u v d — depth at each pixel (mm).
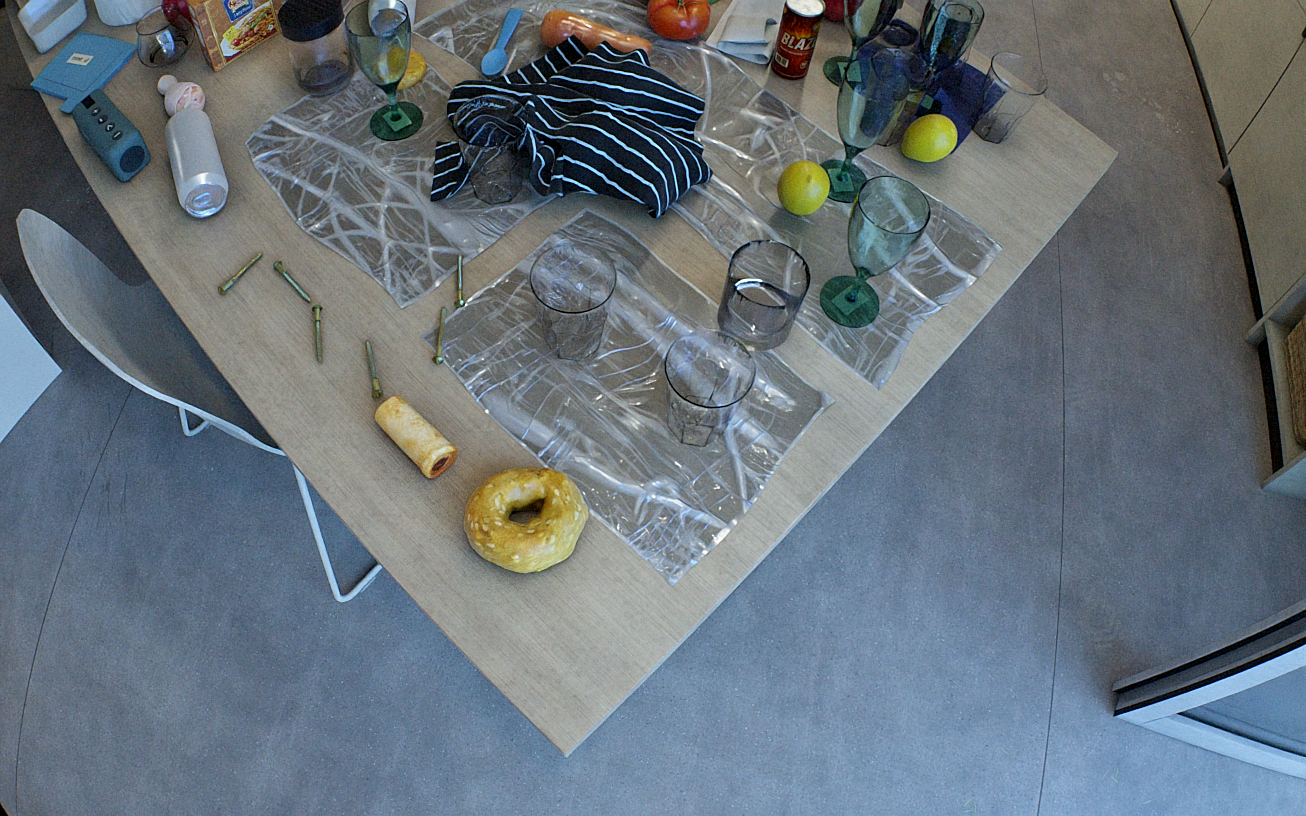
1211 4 2319
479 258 982
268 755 1375
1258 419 1907
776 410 926
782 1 1208
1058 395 1874
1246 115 2098
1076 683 1570
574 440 889
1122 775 1484
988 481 1759
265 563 1539
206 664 1434
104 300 1078
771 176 1078
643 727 1477
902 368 966
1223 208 2245
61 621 1418
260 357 899
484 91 1063
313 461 851
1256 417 1909
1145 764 1495
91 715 1344
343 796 1361
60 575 1462
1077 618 1634
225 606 1490
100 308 1037
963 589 1646
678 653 1545
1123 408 1876
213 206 970
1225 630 1640
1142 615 1646
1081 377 1903
